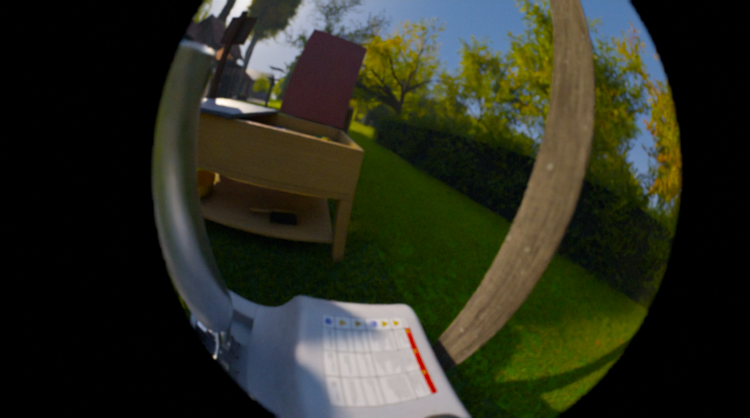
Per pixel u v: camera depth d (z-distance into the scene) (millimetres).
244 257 410
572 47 137
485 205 3137
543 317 616
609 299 536
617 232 973
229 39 433
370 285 704
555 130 178
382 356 171
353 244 941
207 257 76
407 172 3837
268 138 440
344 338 179
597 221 1342
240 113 370
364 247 972
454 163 3756
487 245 1559
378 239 1076
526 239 193
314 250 739
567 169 159
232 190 545
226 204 437
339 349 154
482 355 414
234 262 342
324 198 1056
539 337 461
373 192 1890
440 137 4309
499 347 454
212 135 265
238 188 598
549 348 352
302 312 186
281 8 11418
